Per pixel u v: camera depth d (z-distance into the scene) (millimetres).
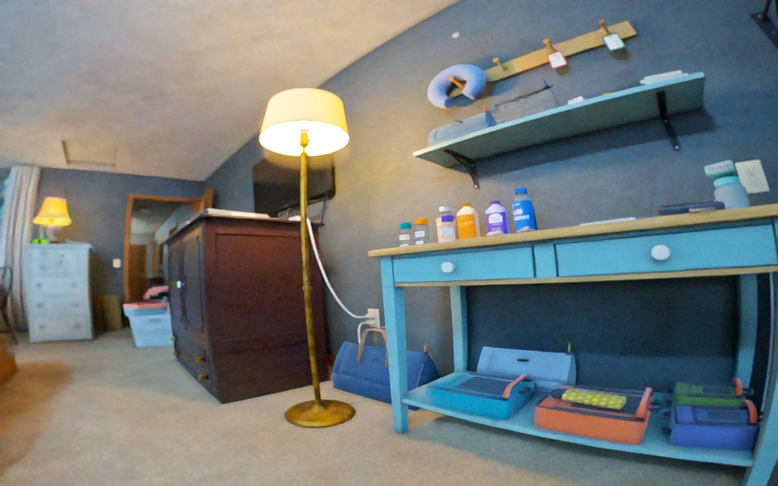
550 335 978
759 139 511
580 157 903
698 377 631
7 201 2388
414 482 617
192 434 849
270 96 2120
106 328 2834
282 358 1374
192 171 3591
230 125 2529
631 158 787
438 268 826
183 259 1510
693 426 403
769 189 514
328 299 1860
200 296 1239
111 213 3214
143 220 6104
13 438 582
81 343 2135
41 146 2185
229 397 1171
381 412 1092
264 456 748
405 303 1443
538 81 970
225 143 2903
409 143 1433
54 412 832
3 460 462
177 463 656
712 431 375
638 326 779
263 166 2311
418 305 1390
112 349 2019
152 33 1201
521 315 1058
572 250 588
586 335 891
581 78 856
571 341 924
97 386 1195
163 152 2903
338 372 1386
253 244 1354
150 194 3552
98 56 1267
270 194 2237
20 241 2465
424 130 1368
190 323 1425
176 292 1672
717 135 594
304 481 627
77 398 1010
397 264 928
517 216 898
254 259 1350
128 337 2559
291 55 1632
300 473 665
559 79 913
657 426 508
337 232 1806
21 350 1667
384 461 730
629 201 804
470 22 1141
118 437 749
